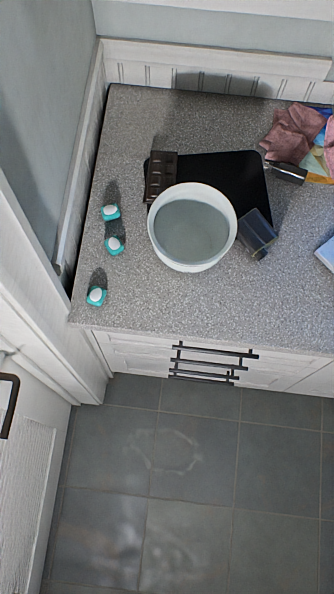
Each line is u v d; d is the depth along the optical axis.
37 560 1.617
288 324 1.055
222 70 1.156
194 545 1.757
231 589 1.716
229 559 1.744
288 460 1.843
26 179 0.750
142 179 1.161
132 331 1.061
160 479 1.823
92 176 1.230
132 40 1.107
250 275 1.089
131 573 1.731
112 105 1.223
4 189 0.604
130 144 1.189
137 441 1.864
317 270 1.092
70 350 1.160
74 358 1.221
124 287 1.081
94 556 1.747
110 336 1.331
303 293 1.076
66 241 0.997
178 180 1.156
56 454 1.724
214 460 1.843
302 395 1.914
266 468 1.834
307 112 1.205
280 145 1.173
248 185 1.152
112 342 1.360
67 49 0.891
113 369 1.753
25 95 0.703
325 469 1.833
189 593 1.712
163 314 1.062
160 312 1.064
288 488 1.813
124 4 1.030
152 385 1.926
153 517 1.785
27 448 1.344
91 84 1.071
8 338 0.953
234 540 1.762
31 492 1.445
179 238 1.098
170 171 1.146
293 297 1.073
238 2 0.634
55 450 1.700
